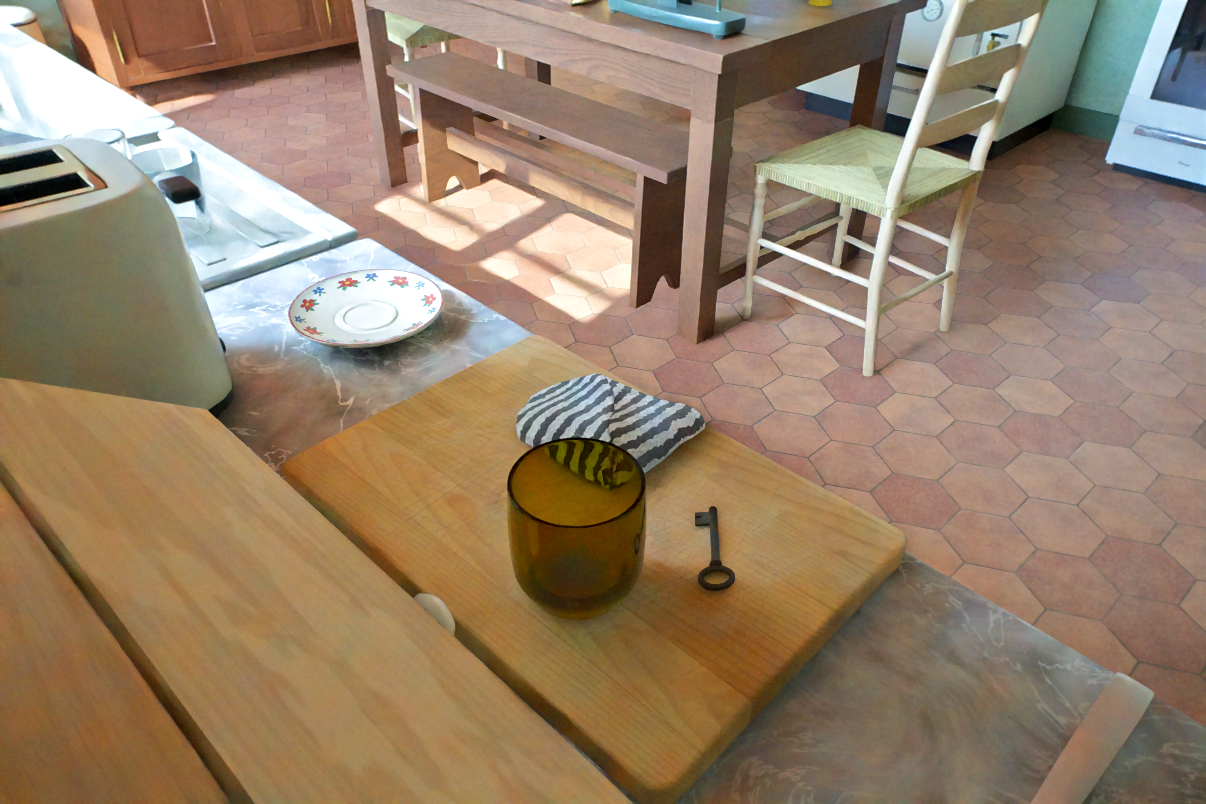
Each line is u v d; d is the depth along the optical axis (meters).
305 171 3.367
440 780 0.304
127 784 0.261
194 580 0.355
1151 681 1.551
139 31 3.774
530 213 3.081
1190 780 0.471
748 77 2.078
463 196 3.193
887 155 2.307
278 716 0.298
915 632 0.545
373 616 0.392
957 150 3.547
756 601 0.535
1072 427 2.121
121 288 0.610
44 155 0.658
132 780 0.262
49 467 0.390
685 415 0.651
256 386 0.751
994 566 1.761
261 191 1.076
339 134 3.686
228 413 0.720
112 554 0.346
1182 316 2.533
